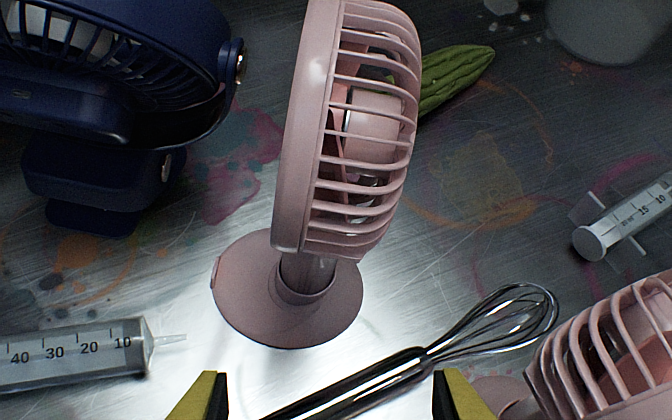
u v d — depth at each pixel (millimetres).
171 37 277
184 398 137
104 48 317
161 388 379
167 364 386
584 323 225
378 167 220
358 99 254
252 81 488
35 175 376
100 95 296
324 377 394
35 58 281
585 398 219
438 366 406
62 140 388
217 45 309
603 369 282
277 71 496
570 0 573
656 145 510
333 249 250
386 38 225
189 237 424
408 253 439
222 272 412
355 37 225
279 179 221
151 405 374
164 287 407
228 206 438
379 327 413
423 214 455
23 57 282
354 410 368
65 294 397
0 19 253
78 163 382
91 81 295
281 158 218
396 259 436
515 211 466
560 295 440
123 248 415
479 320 390
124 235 414
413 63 232
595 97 525
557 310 408
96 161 384
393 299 423
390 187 228
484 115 502
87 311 394
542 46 543
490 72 523
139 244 418
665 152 508
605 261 456
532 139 497
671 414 191
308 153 216
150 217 427
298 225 232
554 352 223
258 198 444
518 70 528
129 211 395
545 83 525
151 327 394
